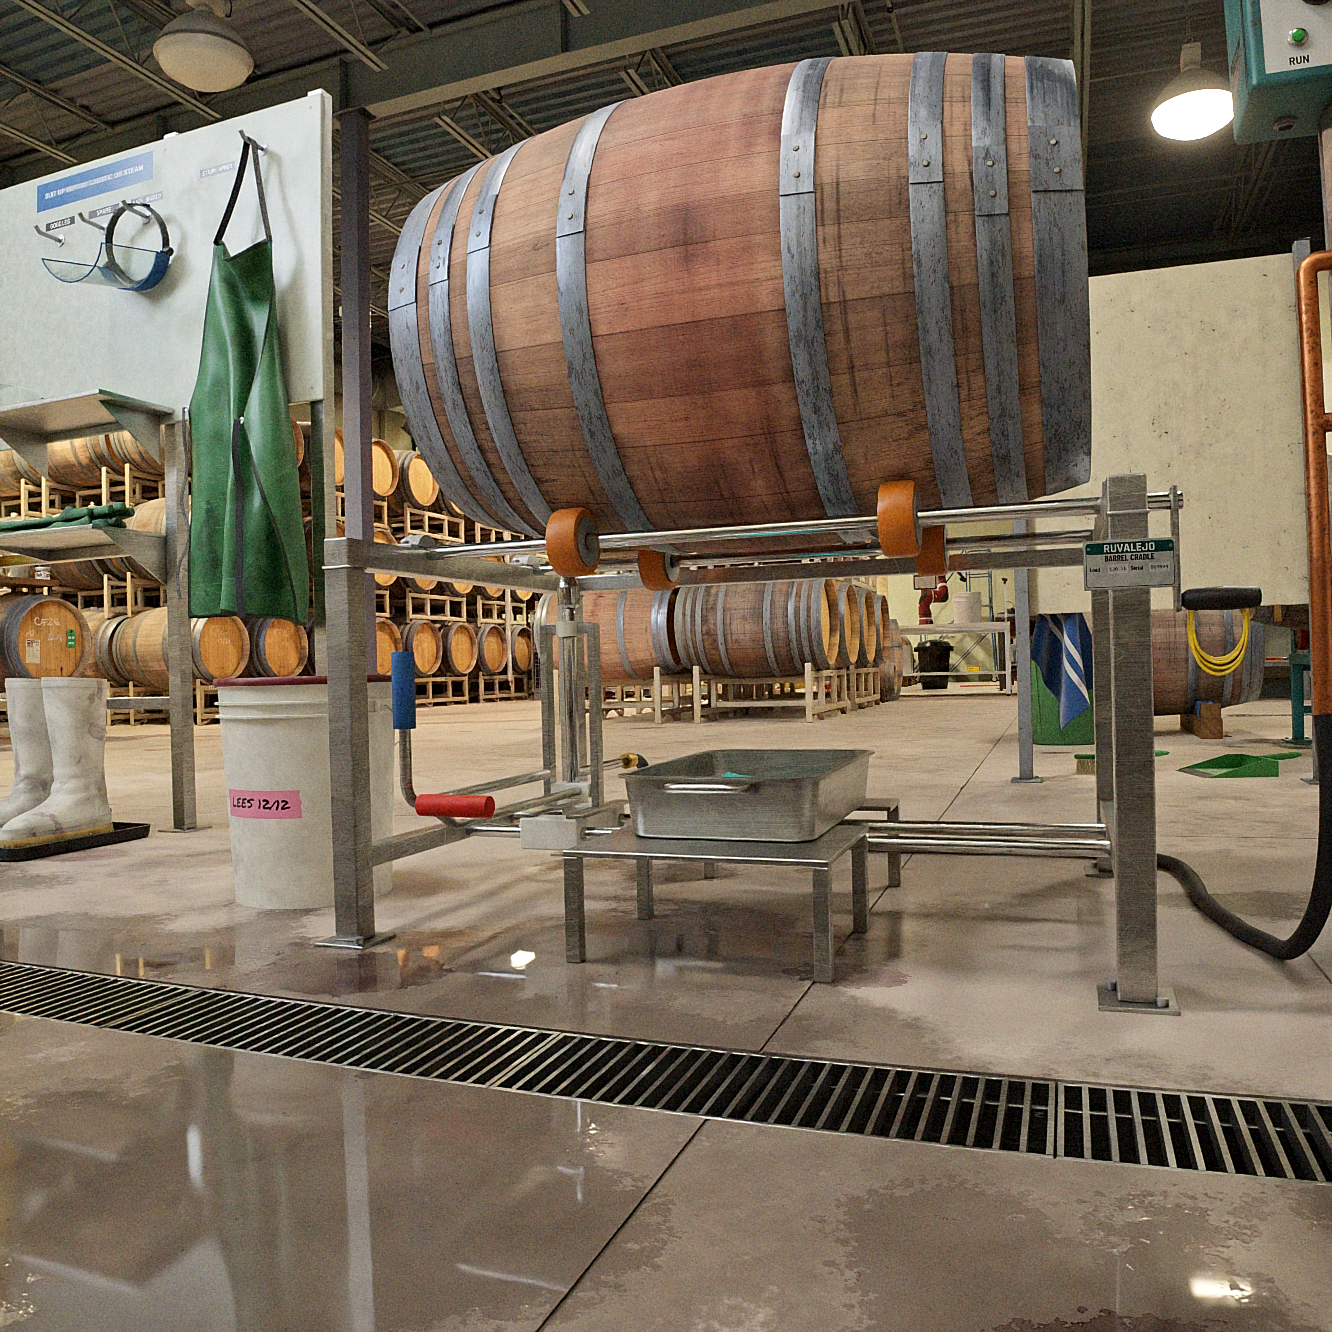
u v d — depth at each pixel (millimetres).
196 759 4853
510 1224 699
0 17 7060
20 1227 692
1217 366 2985
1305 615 3789
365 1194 743
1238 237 10502
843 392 1301
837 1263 641
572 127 1469
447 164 9633
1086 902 1576
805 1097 985
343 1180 764
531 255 1389
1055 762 3683
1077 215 1196
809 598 6487
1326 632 1123
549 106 8730
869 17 7514
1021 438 1326
